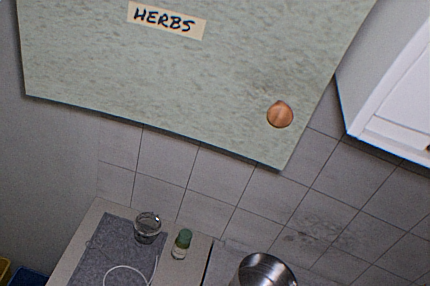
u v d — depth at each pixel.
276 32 0.298
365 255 0.840
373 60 0.234
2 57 0.823
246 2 0.287
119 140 0.910
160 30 0.347
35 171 1.149
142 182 1.000
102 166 1.011
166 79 0.397
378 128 0.249
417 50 0.192
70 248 1.019
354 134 0.254
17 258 1.699
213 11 0.307
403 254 0.774
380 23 0.240
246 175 0.832
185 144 0.838
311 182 0.758
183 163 0.888
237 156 0.800
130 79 0.416
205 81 0.378
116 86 0.432
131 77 0.413
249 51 0.326
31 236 1.489
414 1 0.202
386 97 0.221
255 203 0.889
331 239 0.859
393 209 0.697
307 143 0.687
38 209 1.315
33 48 0.425
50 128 0.973
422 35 0.186
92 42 0.390
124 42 0.376
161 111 0.437
